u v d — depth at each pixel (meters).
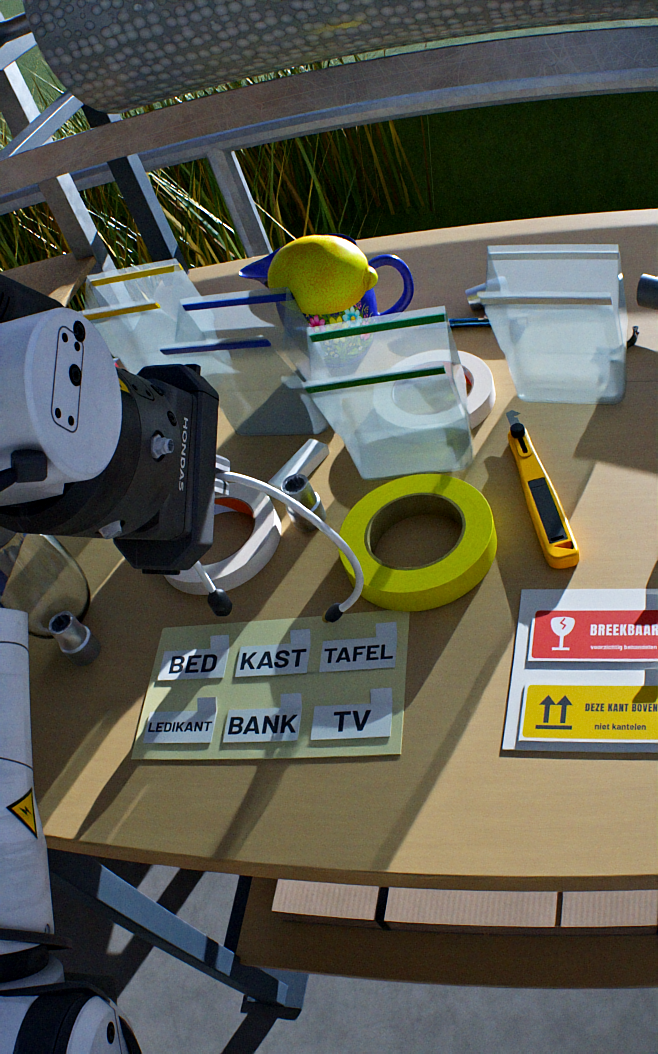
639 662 0.570
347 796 0.570
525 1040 1.136
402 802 0.556
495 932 1.060
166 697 0.668
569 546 0.648
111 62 0.635
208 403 0.491
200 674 0.672
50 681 0.714
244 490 0.777
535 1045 1.125
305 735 0.611
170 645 0.703
